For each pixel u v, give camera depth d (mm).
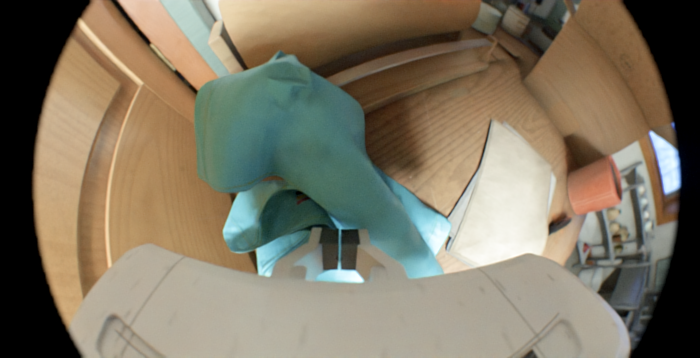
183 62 195
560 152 196
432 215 176
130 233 75
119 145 78
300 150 82
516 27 269
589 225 684
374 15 140
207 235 196
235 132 55
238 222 158
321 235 87
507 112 222
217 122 54
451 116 224
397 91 221
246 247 139
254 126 59
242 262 242
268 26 110
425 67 234
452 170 203
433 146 213
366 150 217
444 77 228
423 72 230
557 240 158
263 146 71
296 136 73
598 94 81
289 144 79
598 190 104
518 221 171
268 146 75
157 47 125
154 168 135
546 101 207
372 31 162
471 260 167
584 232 640
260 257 170
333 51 173
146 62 113
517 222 170
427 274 111
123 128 84
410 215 172
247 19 97
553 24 191
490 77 246
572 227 158
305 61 167
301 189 117
